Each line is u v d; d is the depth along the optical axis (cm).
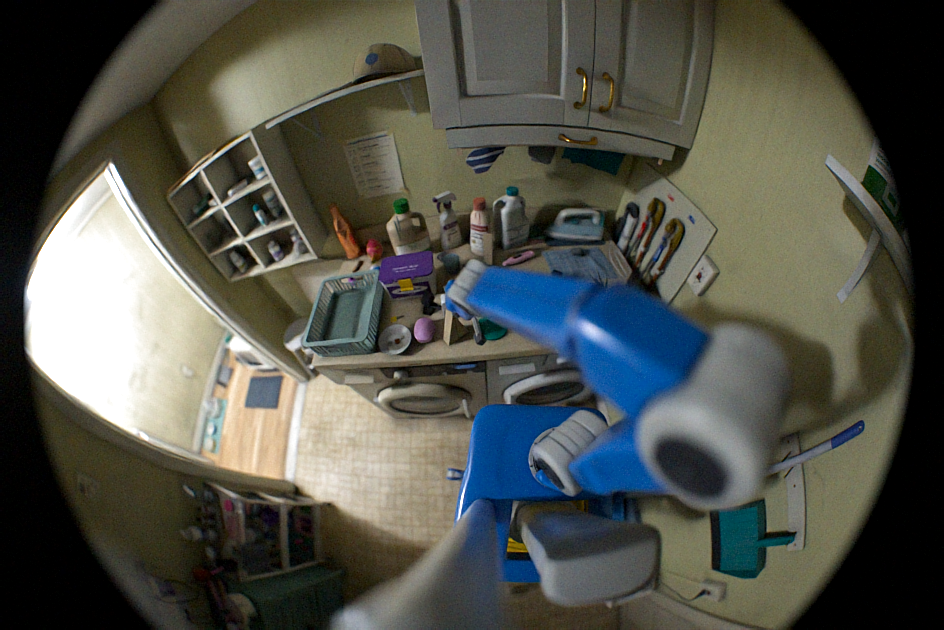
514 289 26.5
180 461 51.4
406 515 121.8
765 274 35.0
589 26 27.9
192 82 27.1
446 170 91.5
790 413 24.8
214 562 37.1
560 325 18.9
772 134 18.8
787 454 21.1
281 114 47.8
